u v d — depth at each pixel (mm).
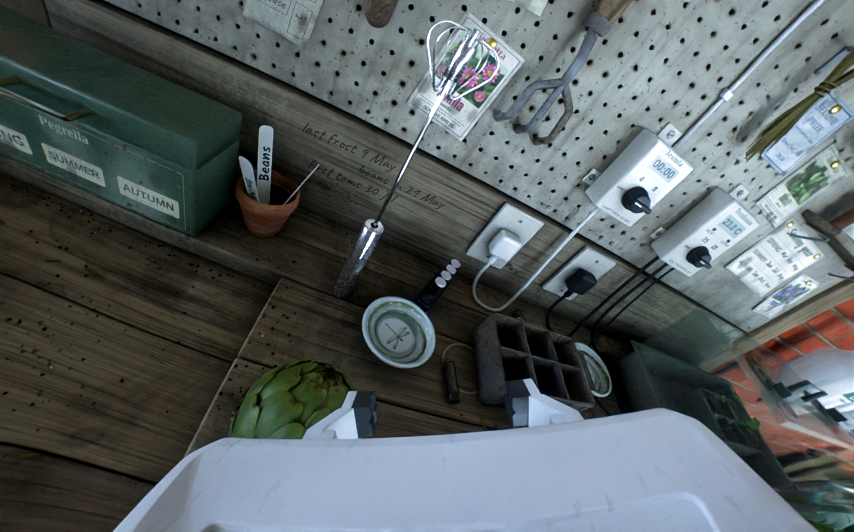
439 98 225
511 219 431
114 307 270
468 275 525
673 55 295
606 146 370
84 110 234
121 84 260
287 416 178
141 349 260
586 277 465
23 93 230
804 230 418
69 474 181
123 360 246
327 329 340
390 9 273
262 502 83
